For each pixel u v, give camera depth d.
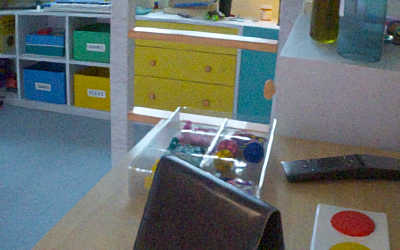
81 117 2.642
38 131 2.406
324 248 0.359
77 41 2.505
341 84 0.596
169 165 0.342
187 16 2.326
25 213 1.642
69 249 0.353
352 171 0.478
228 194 0.304
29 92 2.695
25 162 2.047
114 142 1.382
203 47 2.317
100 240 0.370
